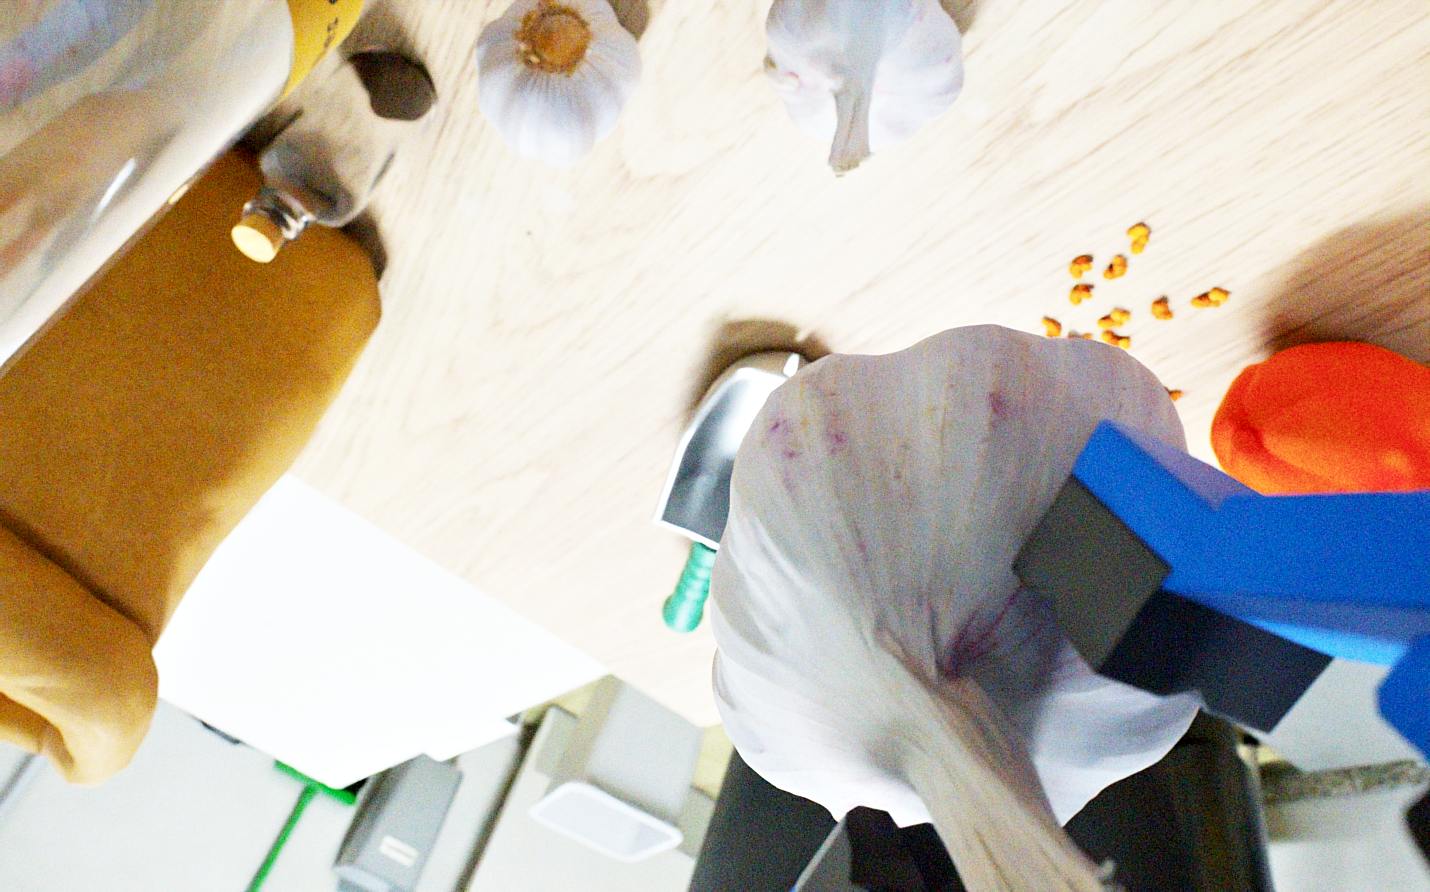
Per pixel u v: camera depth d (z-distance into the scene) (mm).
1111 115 333
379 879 2955
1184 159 336
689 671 751
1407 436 320
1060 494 84
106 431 394
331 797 3152
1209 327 382
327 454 679
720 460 538
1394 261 339
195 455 412
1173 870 933
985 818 79
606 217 438
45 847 2763
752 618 105
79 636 361
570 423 562
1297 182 330
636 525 620
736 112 378
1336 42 295
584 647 778
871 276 416
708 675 746
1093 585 77
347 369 488
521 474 619
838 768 103
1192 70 314
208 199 437
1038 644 93
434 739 1180
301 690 1203
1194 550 69
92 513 385
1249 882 929
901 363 107
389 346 562
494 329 521
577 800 2665
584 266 465
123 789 2907
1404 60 293
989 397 96
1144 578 73
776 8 313
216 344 422
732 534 111
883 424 100
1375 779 2089
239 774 3078
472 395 572
